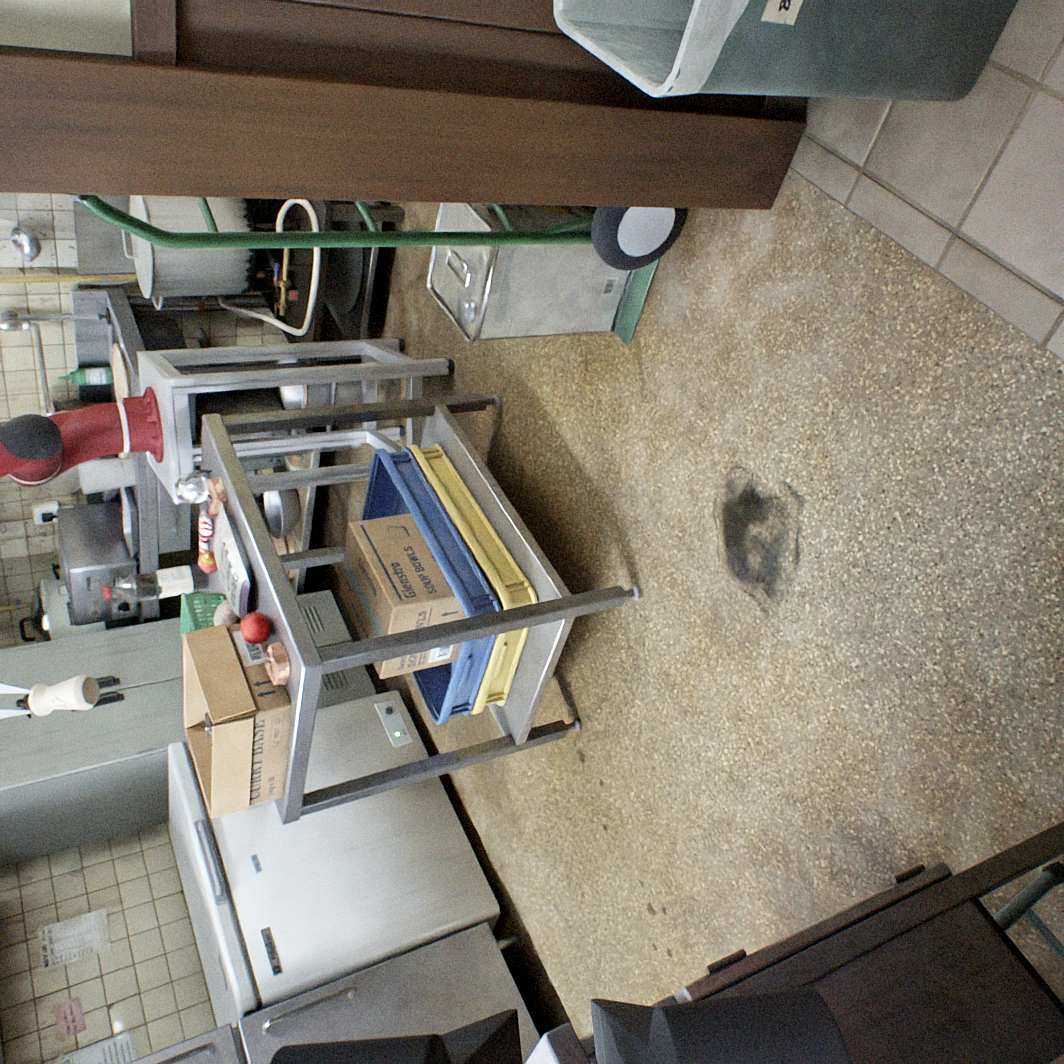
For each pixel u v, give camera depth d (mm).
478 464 2300
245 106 1110
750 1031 109
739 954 979
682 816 2090
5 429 2199
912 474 1441
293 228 3000
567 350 2232
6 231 2987
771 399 1677
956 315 1340
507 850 2923
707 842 2023
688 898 2114
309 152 1182
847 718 1626
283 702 1821
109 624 3720
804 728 1720
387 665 2193
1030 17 1193
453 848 3034
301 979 2629
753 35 1037
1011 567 1320
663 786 2138
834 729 1656
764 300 1658
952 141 1309
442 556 2127
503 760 2857
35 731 3161
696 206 1532
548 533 2430
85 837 3360
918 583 1460
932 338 1379
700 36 997
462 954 2756
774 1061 106
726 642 1877
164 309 3406
